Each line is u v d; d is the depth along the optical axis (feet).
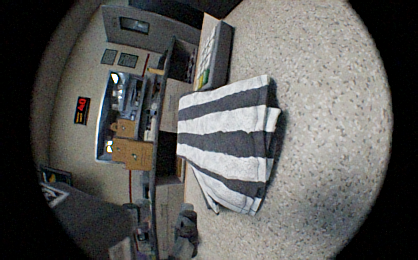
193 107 0.611
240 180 0.338
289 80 0.316
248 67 0.477
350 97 0.171
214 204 0.440
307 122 0.263
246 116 0.339
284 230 0.247
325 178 0.201
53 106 3.296
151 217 4.134
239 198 0.353
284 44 0.330
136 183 5.447
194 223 0.263
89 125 4.475
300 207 0.233
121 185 5.039
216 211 0.454
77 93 4.133
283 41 0.333
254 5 0.459
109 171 4.817
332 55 0.202
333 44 0.194
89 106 4.501
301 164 0.261
